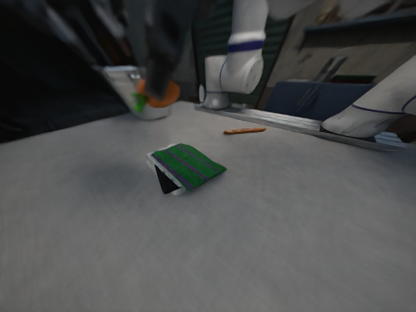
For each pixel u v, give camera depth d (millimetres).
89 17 2276
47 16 91
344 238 200
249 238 203
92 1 95
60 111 2940
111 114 2658
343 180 298
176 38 97
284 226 217
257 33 349
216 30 1320
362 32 825
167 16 69
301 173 320
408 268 169
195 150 362
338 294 152
